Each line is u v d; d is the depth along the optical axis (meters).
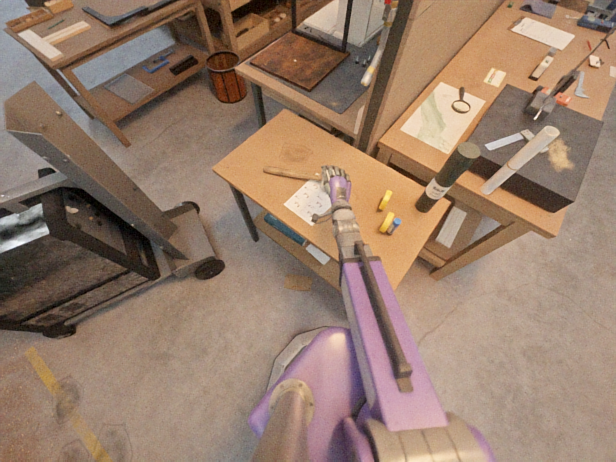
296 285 1.637
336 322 1.545
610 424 1.322
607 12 2.022
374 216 0.989
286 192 1.038
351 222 0.730
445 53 1.234
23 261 0.968
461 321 1.550
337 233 0.724
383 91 0.897
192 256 1.601
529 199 0.959
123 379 1.406
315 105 1.248
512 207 0.963
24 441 1.283
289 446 0.200
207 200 1.939
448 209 1.678
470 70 1.348
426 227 0.968
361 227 0.967
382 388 0.393
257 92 1.502
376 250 0.924
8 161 2.106
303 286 1.602
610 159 2.138
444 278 1.670
